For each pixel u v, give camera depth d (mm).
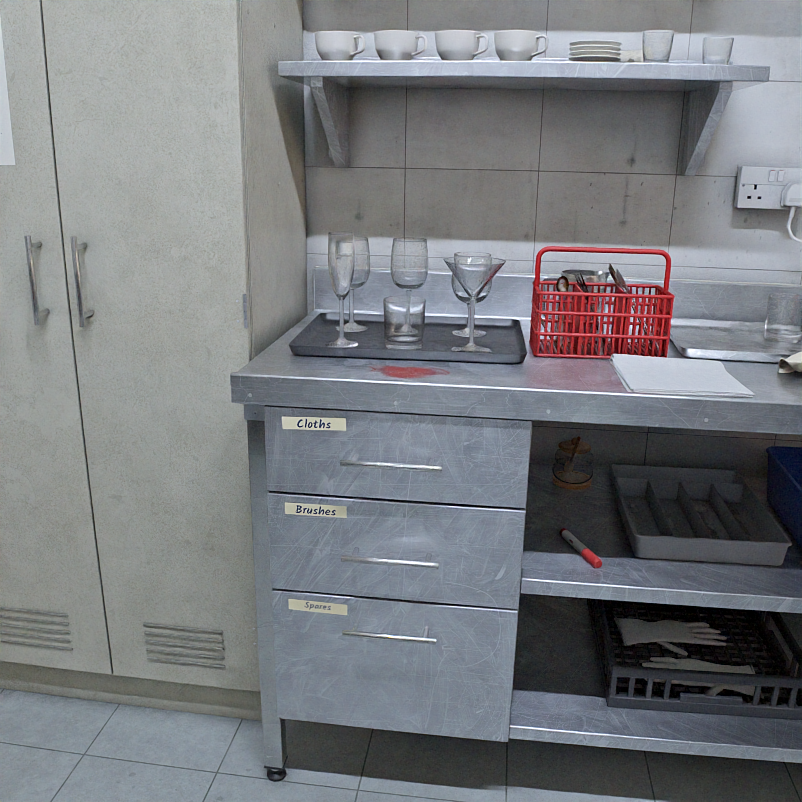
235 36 1318
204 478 1579
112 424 1571
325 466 1357
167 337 1499
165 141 1387
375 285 1851
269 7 1475
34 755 1657
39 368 1556
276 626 1469
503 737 1476
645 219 1753
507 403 1269
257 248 1496
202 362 1505
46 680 1836
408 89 1738
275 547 1418
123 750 1682
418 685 1466
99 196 1434
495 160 1759
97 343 1523
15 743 1689
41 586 1717
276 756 1587
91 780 1595
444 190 1794
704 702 1515
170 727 1755
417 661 1451
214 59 1334
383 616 1431
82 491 1628
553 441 1938
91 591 1702
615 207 1754
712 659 1693
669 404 1233
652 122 1690
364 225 1842
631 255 1780
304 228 1835
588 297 1444
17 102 1401
